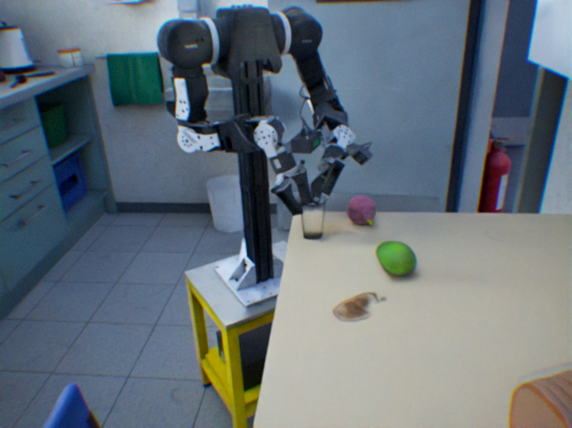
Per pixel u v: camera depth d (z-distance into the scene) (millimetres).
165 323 2071
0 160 2005
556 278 992
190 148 1199
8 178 2056
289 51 1230
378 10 2189
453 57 2222
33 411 1667
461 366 782
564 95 1395
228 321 1317
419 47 2228
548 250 1090
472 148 2441
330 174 1199
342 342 844
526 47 3580
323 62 2328
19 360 1898
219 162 2879
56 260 2531
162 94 2733
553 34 1126
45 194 2319
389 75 2303
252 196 1332
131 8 2547
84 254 2628
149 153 2898
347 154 1177
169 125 2809
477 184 2521
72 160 2785
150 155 2903
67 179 2906
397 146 2446
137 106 2778
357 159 1321
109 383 1772
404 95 2332
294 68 2363
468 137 2419
